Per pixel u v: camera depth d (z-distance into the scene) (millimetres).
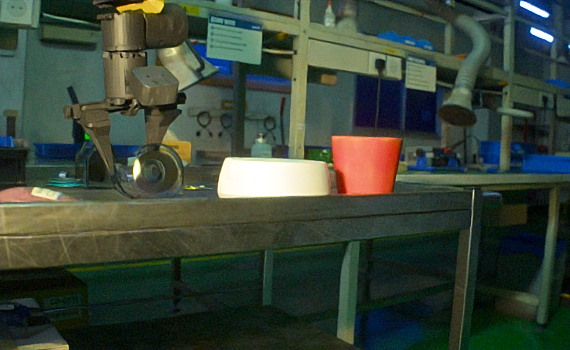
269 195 613
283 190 614
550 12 6148
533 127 8089
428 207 702
